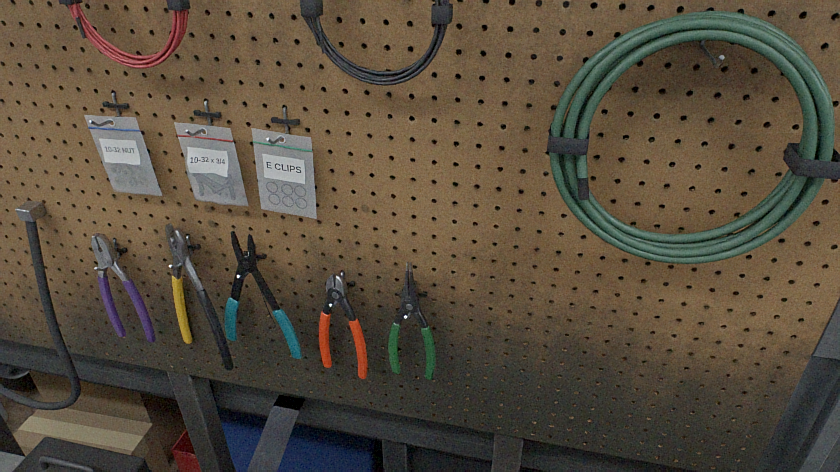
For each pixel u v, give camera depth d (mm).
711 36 504
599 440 872
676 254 606
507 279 754
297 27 638
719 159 609
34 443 1642
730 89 570
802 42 534
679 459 855
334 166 723
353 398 952
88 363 1184
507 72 611
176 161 776
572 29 574
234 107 711
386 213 742
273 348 932
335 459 1597
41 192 866
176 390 1067
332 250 796
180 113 734
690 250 603
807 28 528
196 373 1015
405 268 783
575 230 692
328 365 885
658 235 614
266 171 726
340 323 867
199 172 743
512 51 599
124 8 675
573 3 561
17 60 748
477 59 611
